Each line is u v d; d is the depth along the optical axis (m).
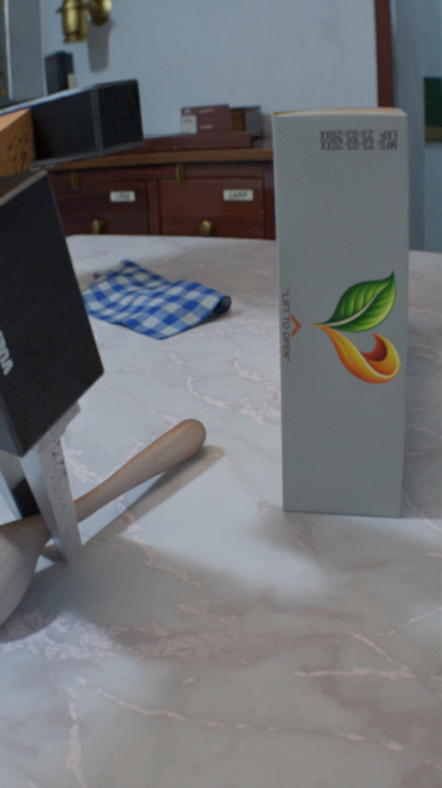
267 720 0.255
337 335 0.354
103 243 1.194
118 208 1.611
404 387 0.353
